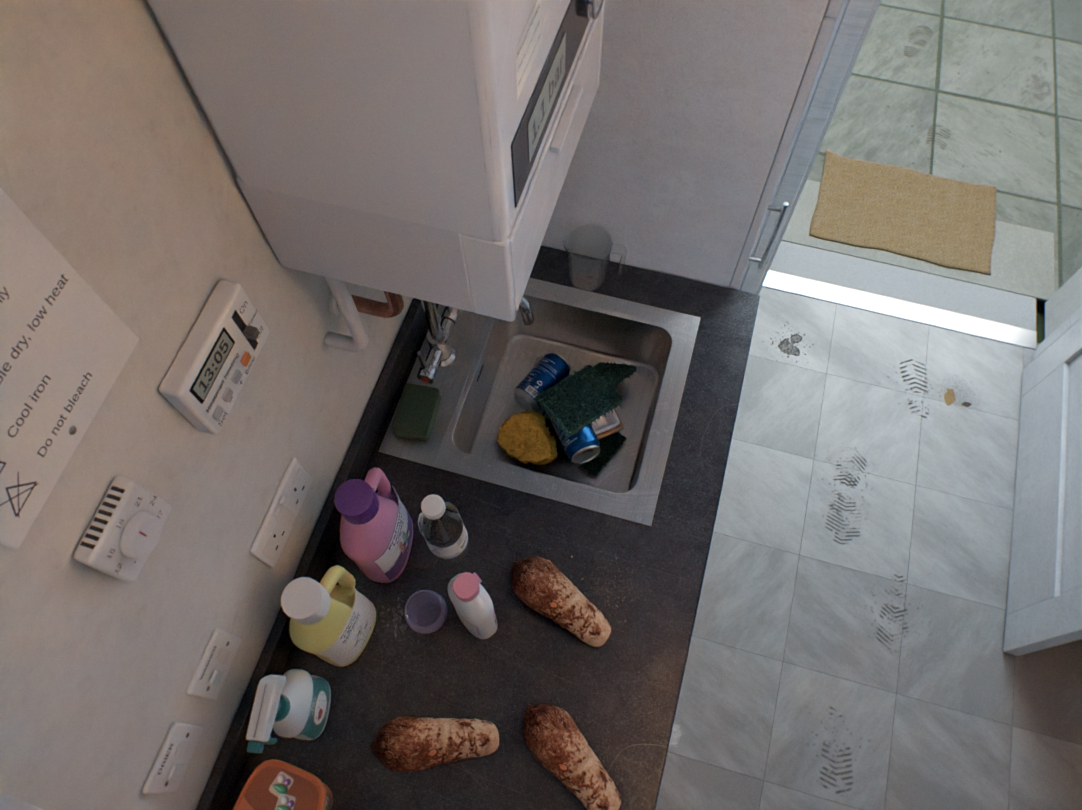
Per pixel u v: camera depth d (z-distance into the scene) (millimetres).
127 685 831
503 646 1219
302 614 987
